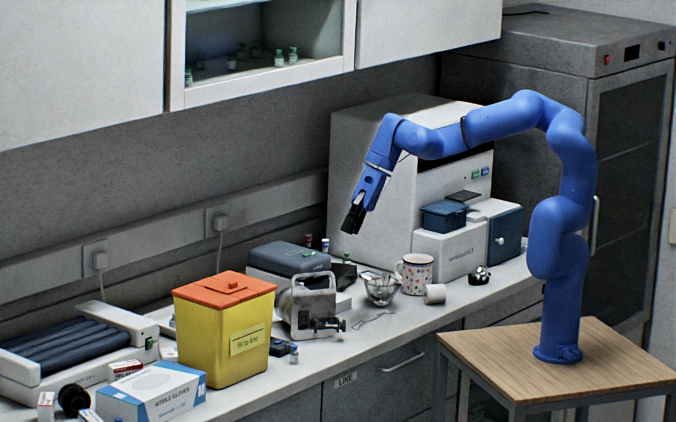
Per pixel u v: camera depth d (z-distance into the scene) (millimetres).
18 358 3482
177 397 3461
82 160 3865
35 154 3736
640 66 4878
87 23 3328
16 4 3160
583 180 3778
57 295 3892
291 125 4485
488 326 4395
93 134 3876
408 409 4148
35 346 3619
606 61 4668
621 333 5154
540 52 4730
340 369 3825
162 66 3538
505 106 3788
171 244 4113
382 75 4782
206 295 3596
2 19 3139
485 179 4619
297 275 3900
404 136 3866
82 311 3797
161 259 4170
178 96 3601
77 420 3423
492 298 4332
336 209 4517
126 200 4018
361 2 4075
